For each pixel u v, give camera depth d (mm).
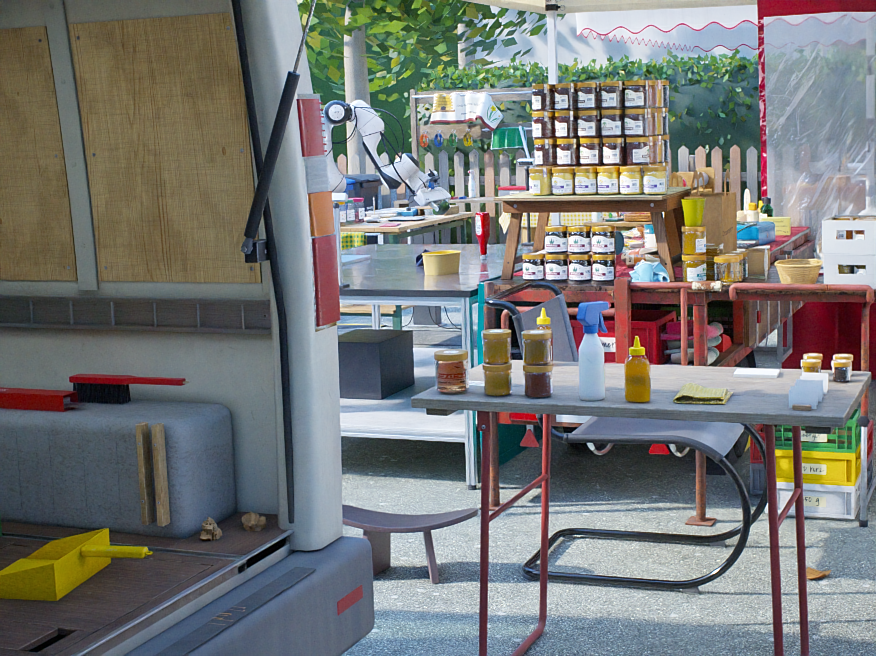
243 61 2860
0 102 3248
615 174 5091
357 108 6534
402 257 6745
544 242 5611
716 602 4167
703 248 4972
